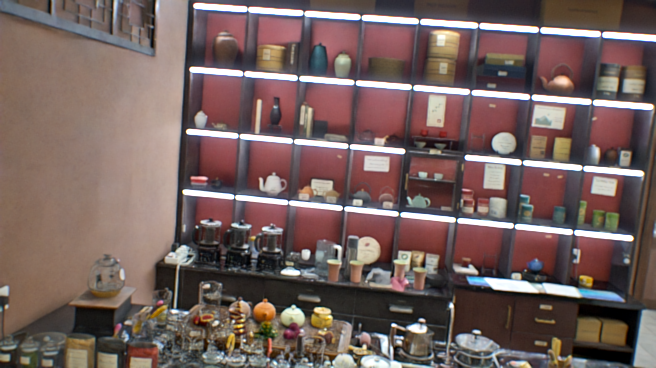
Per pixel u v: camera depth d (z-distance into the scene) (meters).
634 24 3.656
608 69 3.477
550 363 2.073
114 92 2.809
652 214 3.758
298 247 4.043
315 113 3.926
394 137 3.885
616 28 3.420
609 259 3.816
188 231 3.987
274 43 3.905
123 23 2.830
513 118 3.785
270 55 3.681
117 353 1.860
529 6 3.714
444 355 2.316
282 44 3.900
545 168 3.797
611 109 3.711
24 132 2.142
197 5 3.667
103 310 2.309
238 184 3.793
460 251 3.920
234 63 3.951
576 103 3.731
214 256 3.616
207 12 3.915
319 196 3.952
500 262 3.857
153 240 3.490
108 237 2.899
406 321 3.436
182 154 3.780
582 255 3.832
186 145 3.773
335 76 3.884
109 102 2.769
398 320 3.441
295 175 3.841
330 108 3.911
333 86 3.893
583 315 3.546
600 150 3.746
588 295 3.424
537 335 3.416
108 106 2.763
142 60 3.086
